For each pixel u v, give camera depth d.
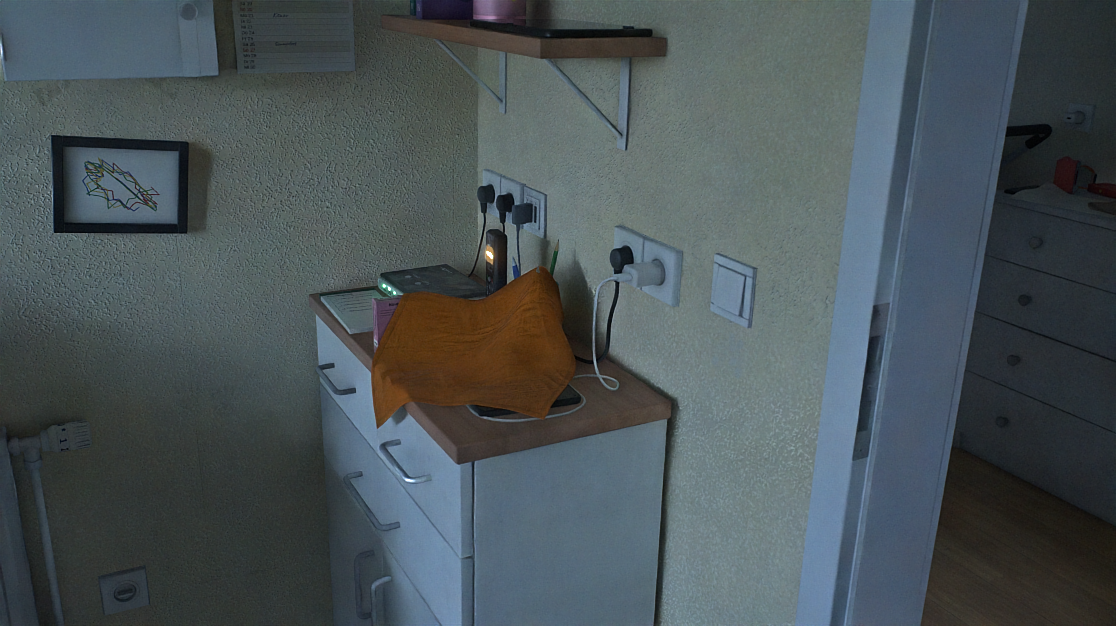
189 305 1.815
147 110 1.683
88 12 1.467
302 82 1.792
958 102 1.054
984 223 1.134
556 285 1.649
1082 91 3.131
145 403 1.831
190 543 1.956
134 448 1.846
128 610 1.936
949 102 1.048
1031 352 2.955
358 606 1.792
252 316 1.878
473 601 1.424
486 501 1.374
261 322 1.890
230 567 2.013
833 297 1.169
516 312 1.591
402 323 1.597
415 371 1.548
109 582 1.888
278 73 1.767
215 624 2.035
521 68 1.783
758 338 1.301
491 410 1.399
